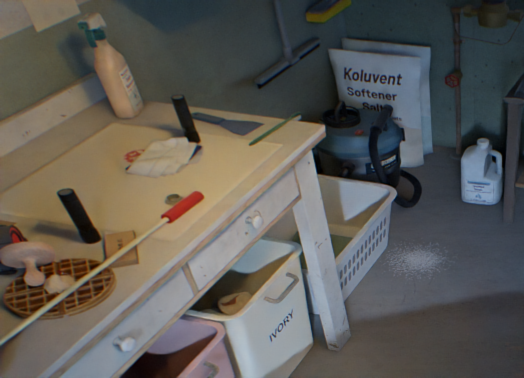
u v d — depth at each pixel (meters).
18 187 1.558
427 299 2.540
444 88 3.136
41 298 1.259
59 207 1.497
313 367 2.291
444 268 2.674
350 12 2.984
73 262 1.332
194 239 1.411
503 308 2.501
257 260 2.159
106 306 1.260
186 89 2.225
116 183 1.569
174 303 1.459
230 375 1.896
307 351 2.332
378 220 2.551
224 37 2.326
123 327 1.335
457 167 3.229
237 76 2.445
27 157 1.658
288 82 2.749
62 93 1.768
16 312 1.232
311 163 1.827
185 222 1.453
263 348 2.028
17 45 1.652
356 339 2.387
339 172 2.820
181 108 1.622
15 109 1.692
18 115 1.675
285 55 2.602
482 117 3.196
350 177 2.826
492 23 2.689
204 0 2.191
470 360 2.311
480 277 2.632
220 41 2.313
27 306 1.236
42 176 1.592
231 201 1.513
